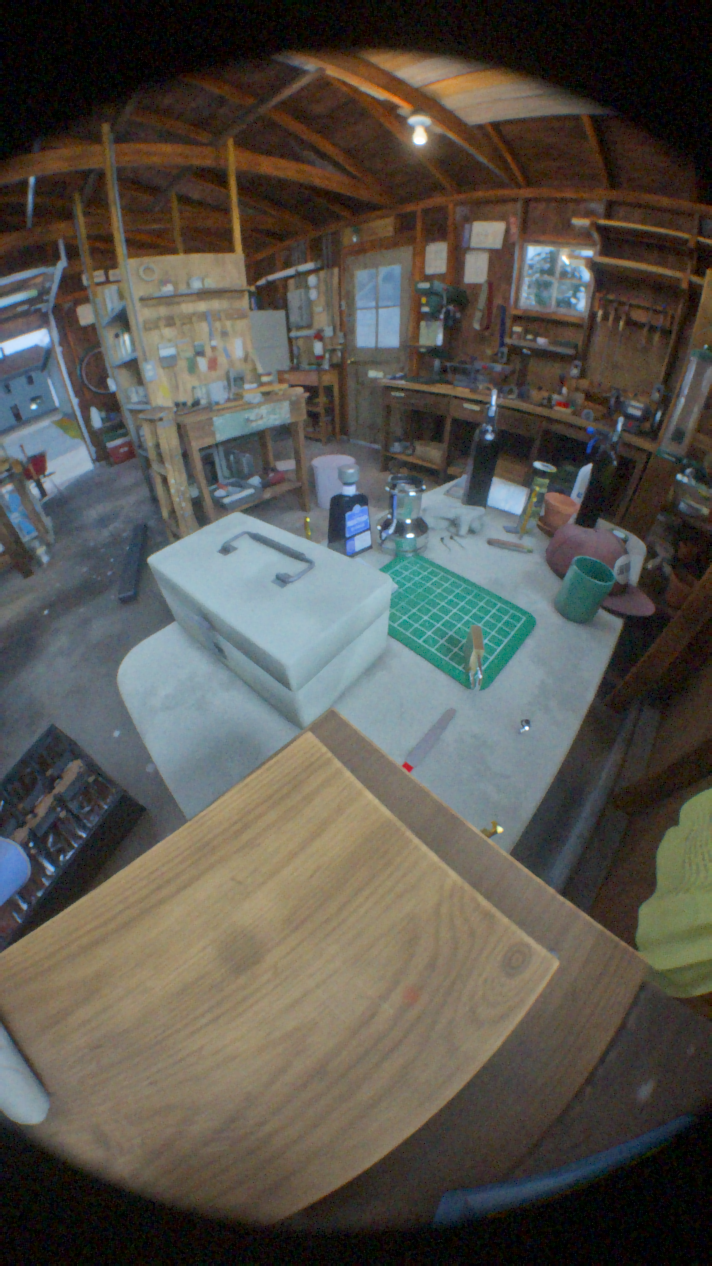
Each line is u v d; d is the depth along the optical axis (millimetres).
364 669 468
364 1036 94
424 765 380
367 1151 56
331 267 2565
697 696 853
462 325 2231
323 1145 58
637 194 740
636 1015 97
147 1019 92
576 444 2208
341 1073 83
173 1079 74
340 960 117
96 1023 85
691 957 182
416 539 647
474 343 2271
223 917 129
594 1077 80
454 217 1581
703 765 586
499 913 127
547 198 1112
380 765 221
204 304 1496
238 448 3883
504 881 166
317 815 165
